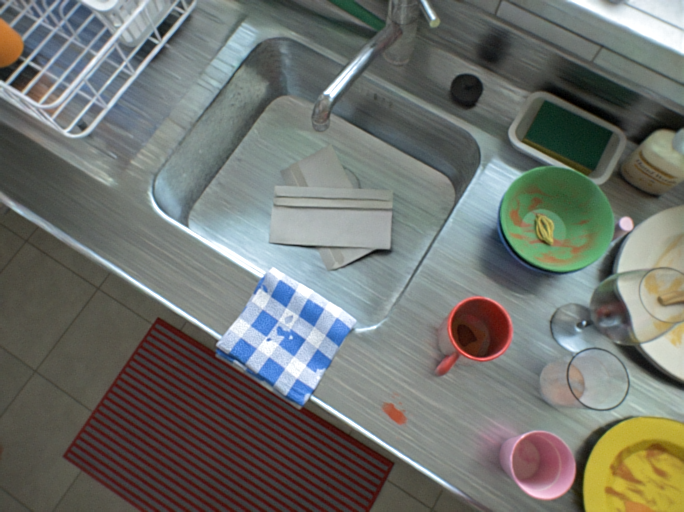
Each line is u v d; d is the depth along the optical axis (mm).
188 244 786
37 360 1636
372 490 1513
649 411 710
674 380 721
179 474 1533
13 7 892
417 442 704
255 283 768
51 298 1690
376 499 1511
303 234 956
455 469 694
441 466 695
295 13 898
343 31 886
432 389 723
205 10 908
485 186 805
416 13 765
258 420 1571
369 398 721
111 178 819
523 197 753
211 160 955
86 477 1539
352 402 719
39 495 1528
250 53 885
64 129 848
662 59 680
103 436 1565
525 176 726
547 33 748
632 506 671
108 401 1593
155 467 1539
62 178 819
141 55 882
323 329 732
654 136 729
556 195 755
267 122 1027
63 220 800
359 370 731
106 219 799
